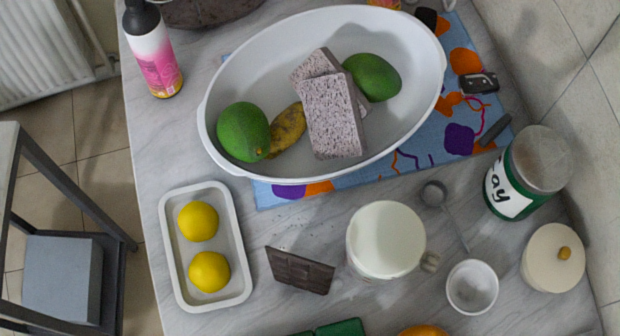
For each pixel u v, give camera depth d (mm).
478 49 837
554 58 678
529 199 640
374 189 746
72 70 1572
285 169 744
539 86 740
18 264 1593
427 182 730
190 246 711
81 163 1733
